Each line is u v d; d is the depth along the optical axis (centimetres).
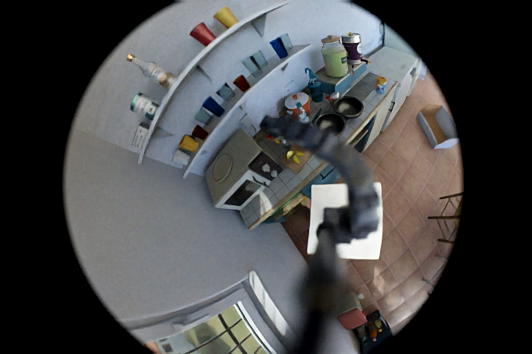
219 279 42.6
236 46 36.4
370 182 17.1
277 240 111.0
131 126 36.3
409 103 71.2
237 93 51.4
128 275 15.4
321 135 23.2
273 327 36.9
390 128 96.0
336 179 123.7
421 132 62.4
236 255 62.0
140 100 25.3
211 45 22.5
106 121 22.7
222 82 50.3
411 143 74.8
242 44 36.5
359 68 49.1
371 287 68.8
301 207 140.7
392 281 55.4
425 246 41.5
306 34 37.9
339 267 7.7
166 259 31.8
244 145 64.3
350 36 27.8
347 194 21.4
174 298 22.5
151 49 16.6
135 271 18.5
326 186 56.9
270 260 79.9
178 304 21.7
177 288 26.4
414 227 59.6
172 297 22.3
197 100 51.1
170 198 53.8
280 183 75.5
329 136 21.8
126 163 38.1
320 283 6.3
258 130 89.6
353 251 40.8
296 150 70.4
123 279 13.0
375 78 47.1
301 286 7.0
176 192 60.1
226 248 60.8
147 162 52.5
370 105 50.0
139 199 37.1
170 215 47.4
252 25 27.7
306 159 67.6
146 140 34.8
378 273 71.1
